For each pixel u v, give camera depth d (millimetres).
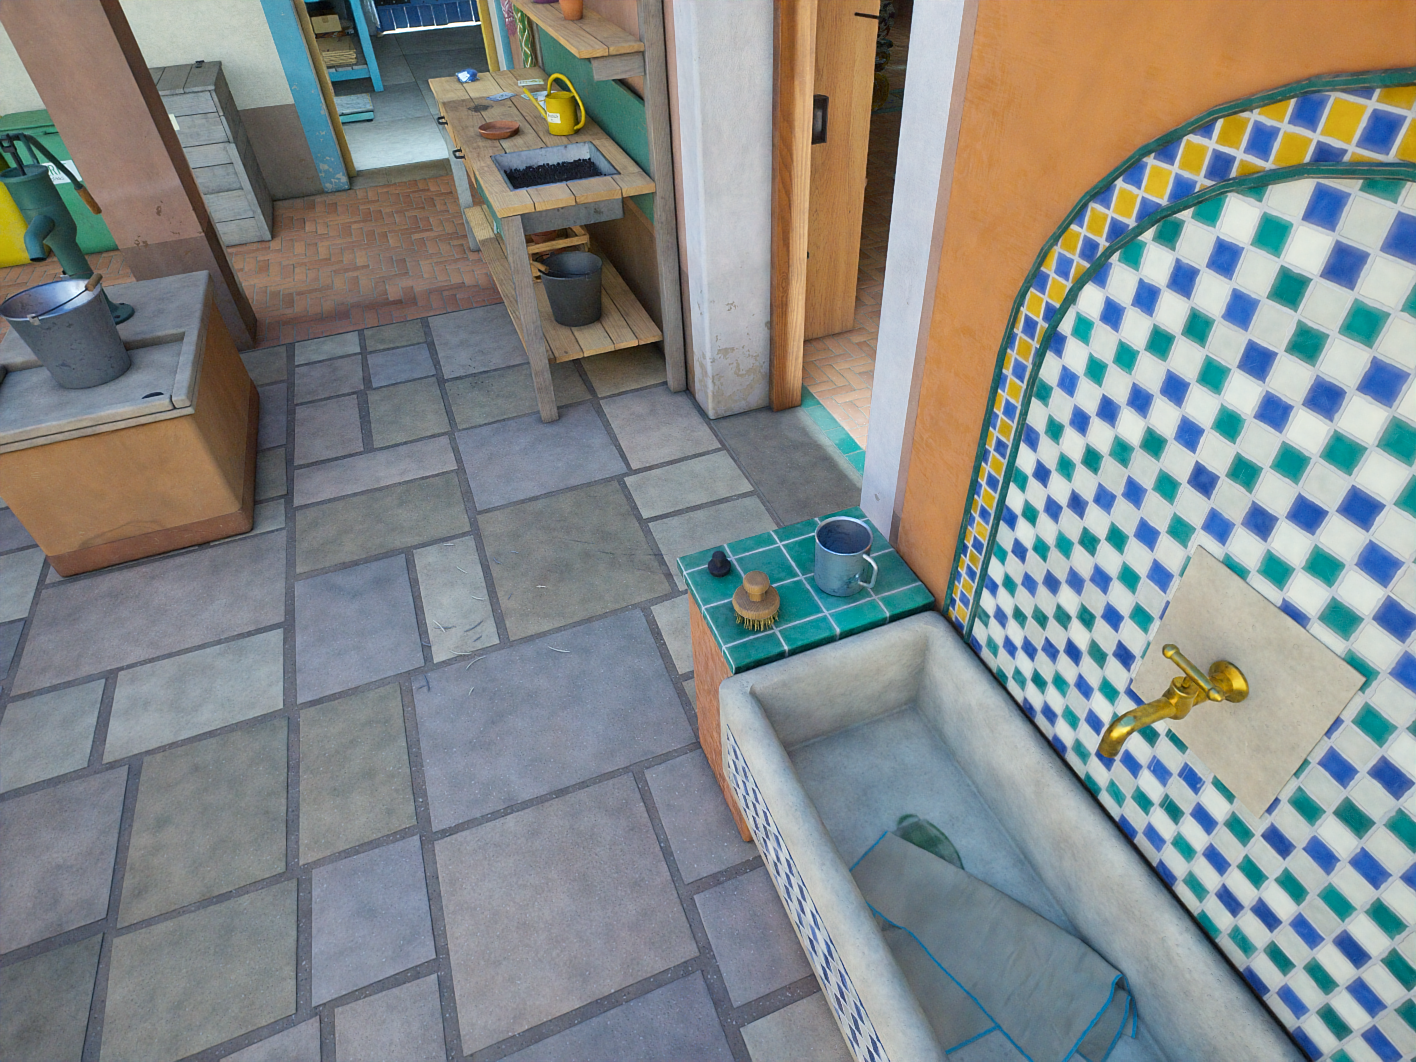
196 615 2388
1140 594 1009
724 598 1524
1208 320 820
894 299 1636
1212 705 944
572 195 2618
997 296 1127
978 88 1054
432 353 3511
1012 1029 1163
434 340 3591
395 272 4131
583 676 2180
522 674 2191
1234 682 896
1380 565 724
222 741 2058
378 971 1638
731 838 1828
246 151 4467
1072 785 1218
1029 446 1134
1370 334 682
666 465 2871
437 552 2561
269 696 2160
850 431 2987
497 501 2740
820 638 1450
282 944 1683
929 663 1484
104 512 2439
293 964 1653
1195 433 871
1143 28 813
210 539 2612
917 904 1296
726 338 2876
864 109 2968
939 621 1467
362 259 4265
